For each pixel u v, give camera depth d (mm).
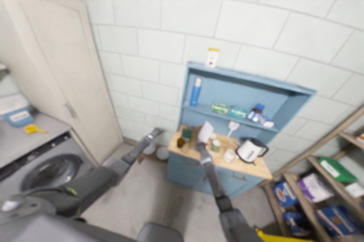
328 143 873
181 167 996
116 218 935
